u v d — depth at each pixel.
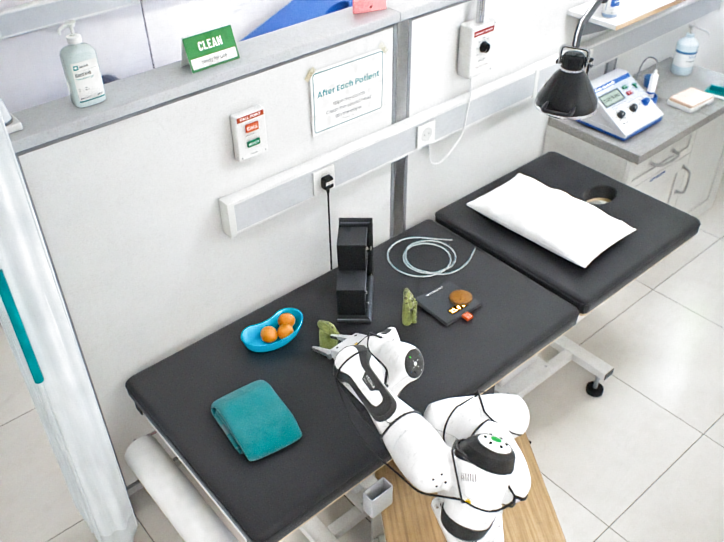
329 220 2.470
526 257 2.550
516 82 2.838
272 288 2.559
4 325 1.824
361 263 2.326
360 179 2.593
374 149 2.492
